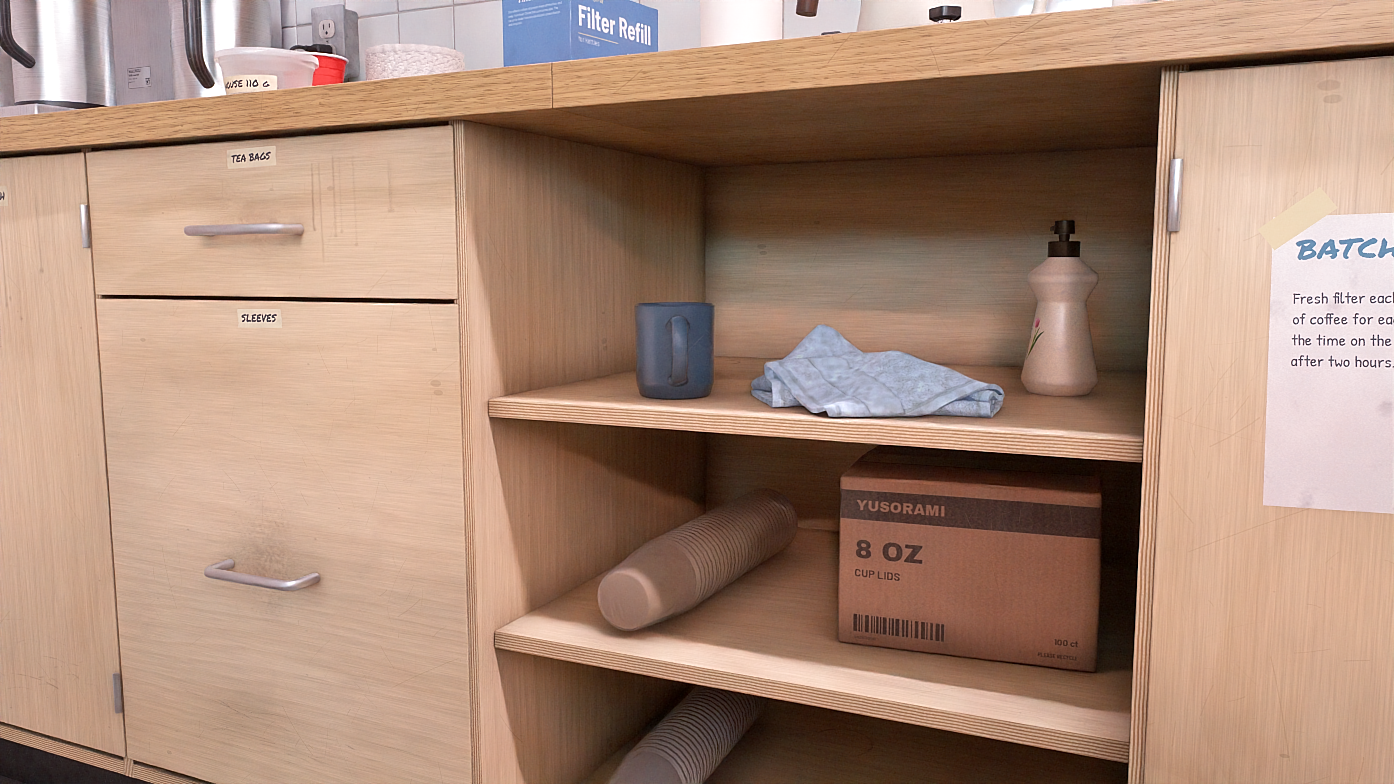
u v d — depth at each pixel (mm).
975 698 903
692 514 1510
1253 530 740
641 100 886
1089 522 941
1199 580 759
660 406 986
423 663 1080
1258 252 721
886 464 1064
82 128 1185
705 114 964
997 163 1327
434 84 974
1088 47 734
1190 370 747
